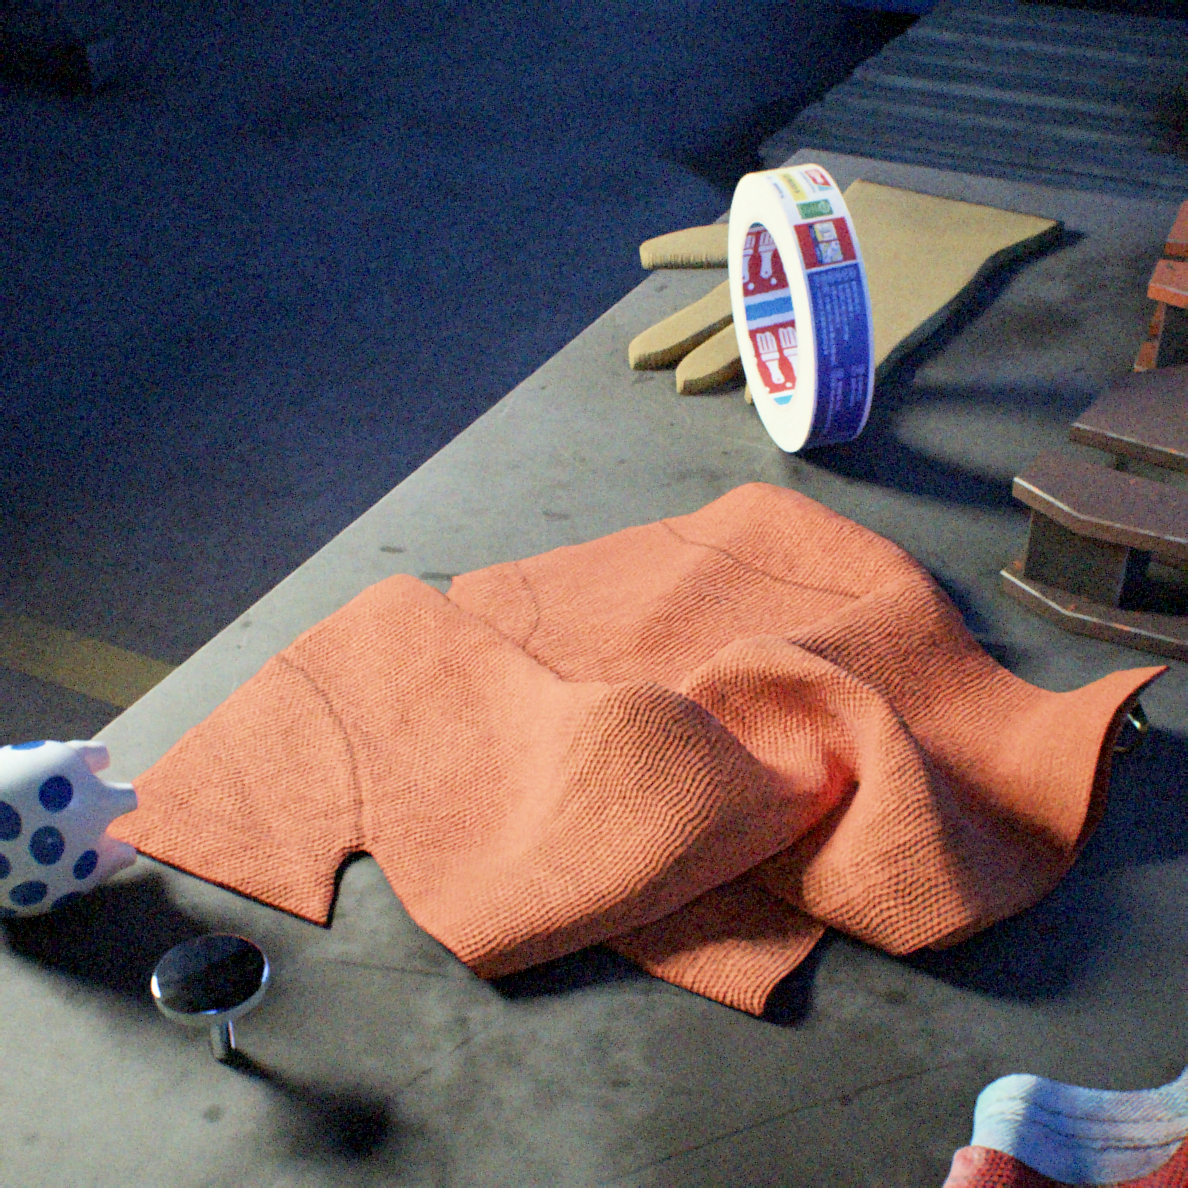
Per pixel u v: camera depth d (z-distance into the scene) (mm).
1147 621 645
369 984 514
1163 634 639
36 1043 498
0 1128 474
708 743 542
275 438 2580
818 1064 488
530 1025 500
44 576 2285
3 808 506
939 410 797
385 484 2467
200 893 546
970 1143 466
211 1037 487
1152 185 2982
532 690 601
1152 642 640
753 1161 461
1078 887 544
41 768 512
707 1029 498
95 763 538
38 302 2974
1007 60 3538
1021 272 919
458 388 2703
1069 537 650
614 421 793
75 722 2032
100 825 521
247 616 670
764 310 786
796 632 620
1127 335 856
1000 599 673
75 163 3505
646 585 675
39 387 2720
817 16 4252
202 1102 480
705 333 852
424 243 3165
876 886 517
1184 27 3683
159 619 2201
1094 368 829
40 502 2438
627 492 742
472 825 566
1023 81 3432
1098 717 565
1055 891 542
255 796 580
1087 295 894
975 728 604
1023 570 668
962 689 619
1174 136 3169
